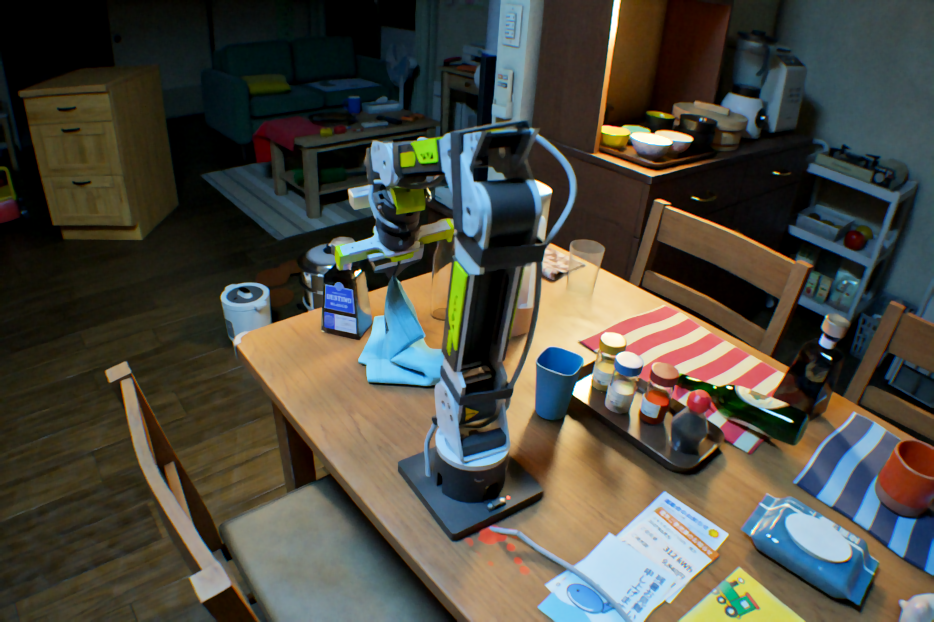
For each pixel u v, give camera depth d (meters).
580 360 0.878
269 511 1.046
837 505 0.751
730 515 0.746
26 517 1.463
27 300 2.444
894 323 1.027
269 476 1.683
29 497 1.524
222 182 3.773
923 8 1.933
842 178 2.166
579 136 1.650
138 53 4.821
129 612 1.268
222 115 4.127
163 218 3.242
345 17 8.152
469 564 0.678
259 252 2.917
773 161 1.981
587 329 1.129
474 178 2.212
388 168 0.745
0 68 4.111
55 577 1.318
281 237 3.076
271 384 0.947
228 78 3.923
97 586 1.316
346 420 0.884
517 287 0.627
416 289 1.232
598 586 0.645
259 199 3.520
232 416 1.892
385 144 0.743
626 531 0.722
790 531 0.665
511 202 0.540
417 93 4.639
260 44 4.308
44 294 2.495
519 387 0.970
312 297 2.148
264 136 3.370
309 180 3.160
